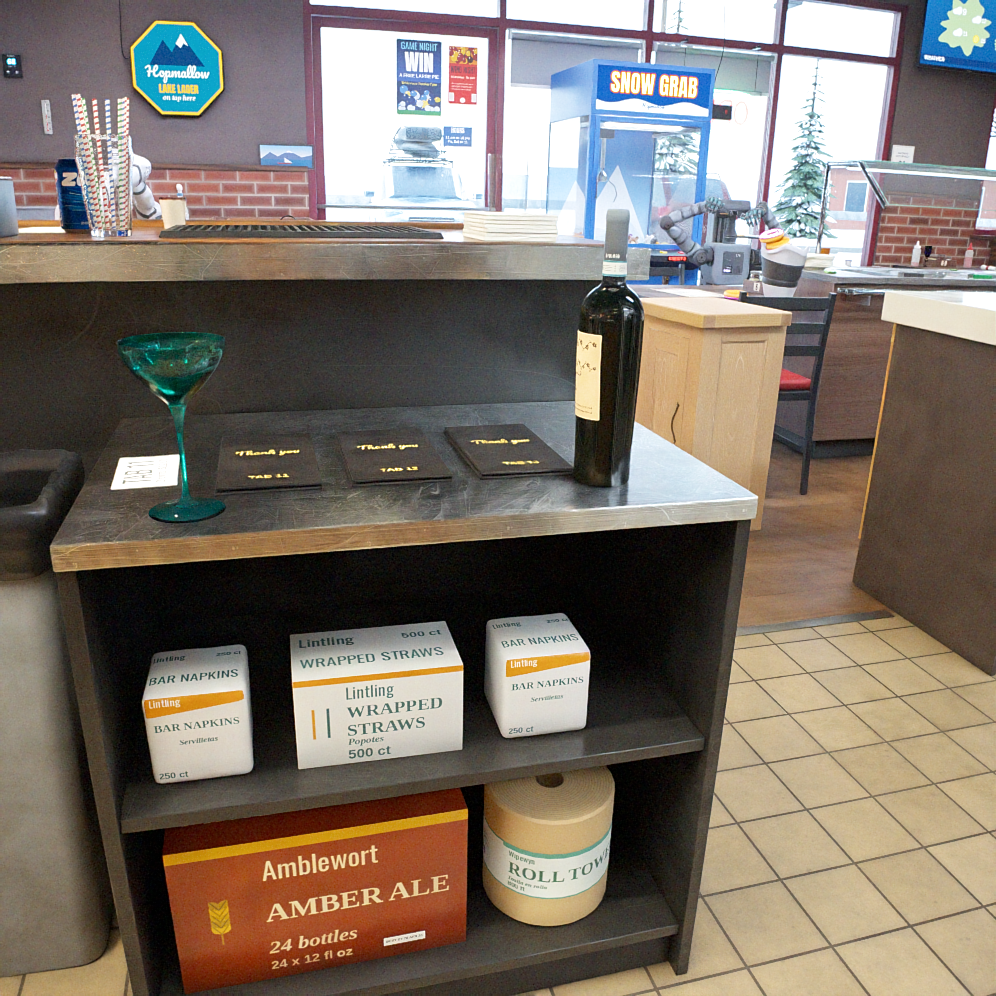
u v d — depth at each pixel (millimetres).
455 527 966
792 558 2952
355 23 5289
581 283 1471
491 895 1335
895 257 6769
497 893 1317
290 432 1283
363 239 1363
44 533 1056
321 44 5278
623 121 5020
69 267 1144
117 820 990
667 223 4526
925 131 6493
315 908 1170
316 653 1128
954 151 6615
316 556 1507
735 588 1109
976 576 2254
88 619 923
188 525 918
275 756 1128
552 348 1496
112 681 1028
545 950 1255
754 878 1535
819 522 3296
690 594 1213
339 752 1110
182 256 1177
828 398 3992
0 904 1227
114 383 1325
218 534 899
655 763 1364
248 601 1501
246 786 1068
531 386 1508
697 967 1348
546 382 1513
